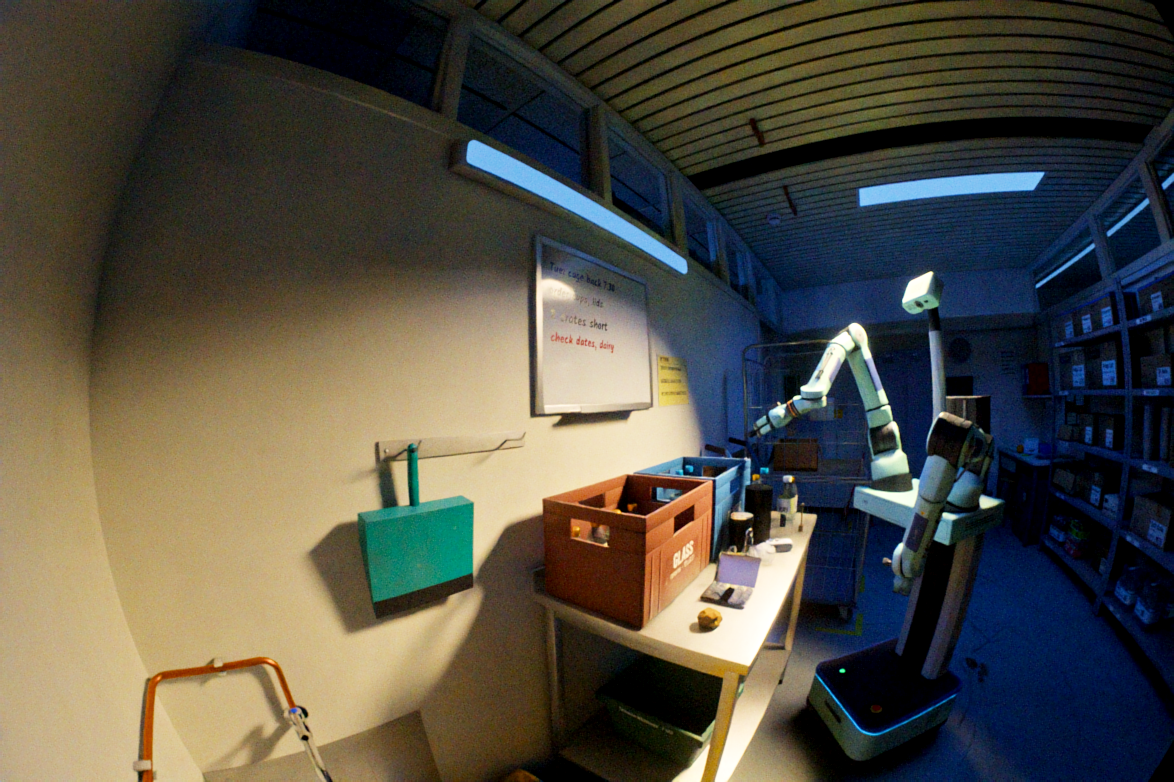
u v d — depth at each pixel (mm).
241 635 430
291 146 532
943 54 621
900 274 3103
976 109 775
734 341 2385
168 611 335
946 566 847
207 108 379
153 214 346
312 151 567
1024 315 2120
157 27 158
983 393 2527
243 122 445
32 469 117
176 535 379
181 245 398
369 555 603
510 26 932
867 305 3464
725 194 2118
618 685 1065
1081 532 863
